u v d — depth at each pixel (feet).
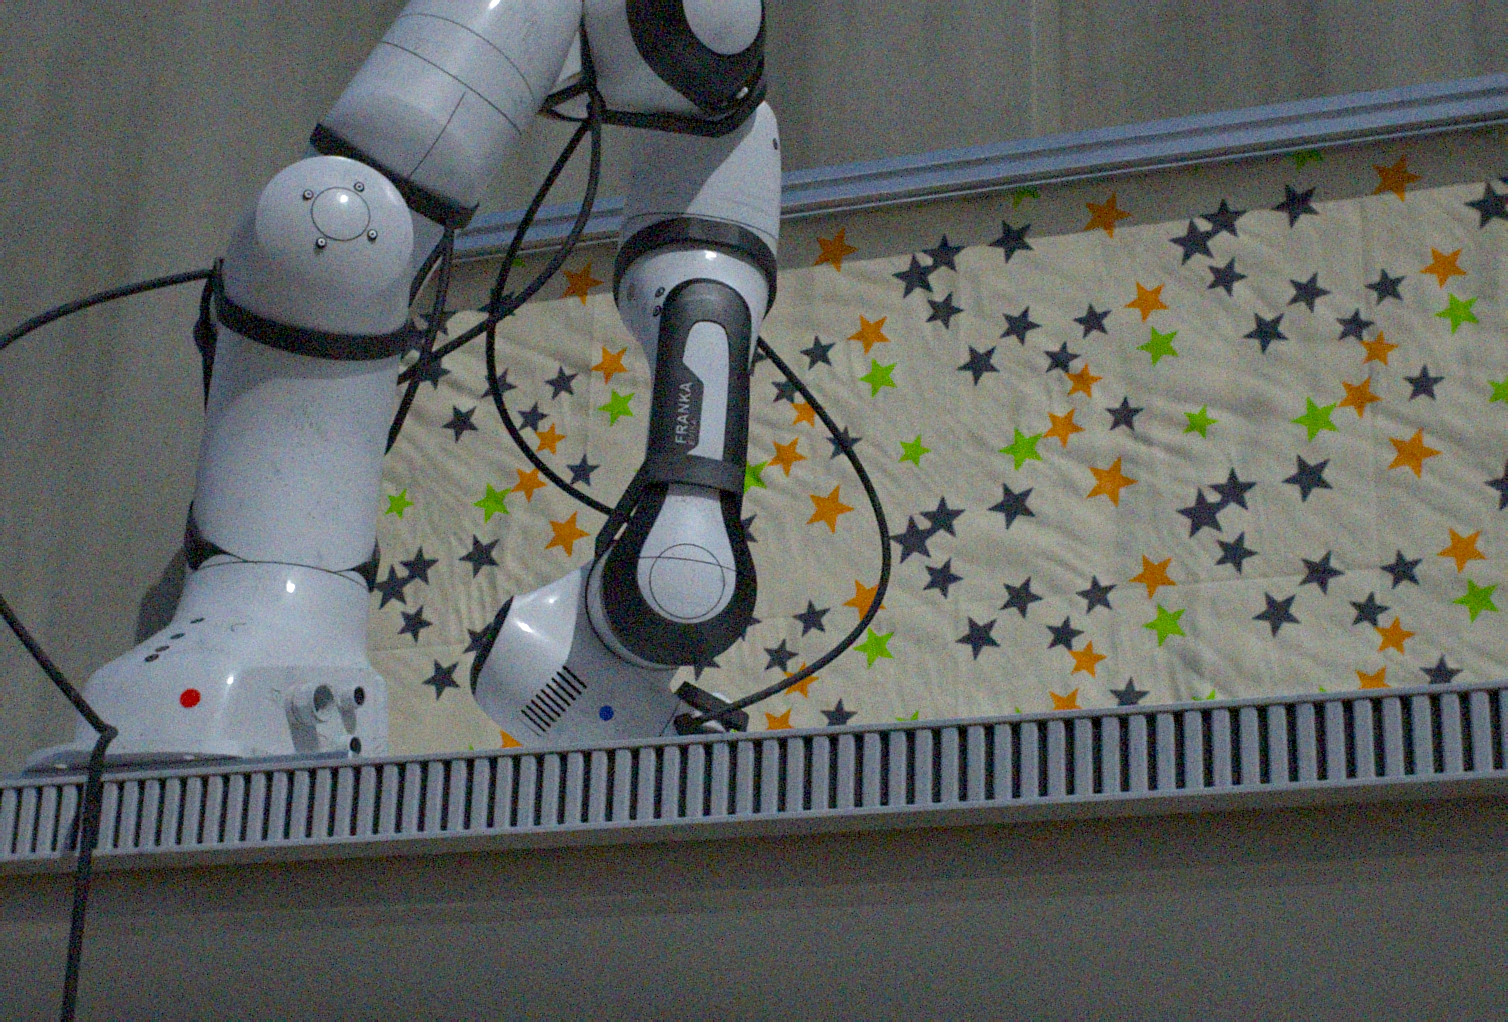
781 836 4.246
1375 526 8.231
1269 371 8.522
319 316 5.138
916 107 9.585
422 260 5.648
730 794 4.168
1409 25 9.438
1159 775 3.930
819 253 9.242
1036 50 9.512
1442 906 4.871
